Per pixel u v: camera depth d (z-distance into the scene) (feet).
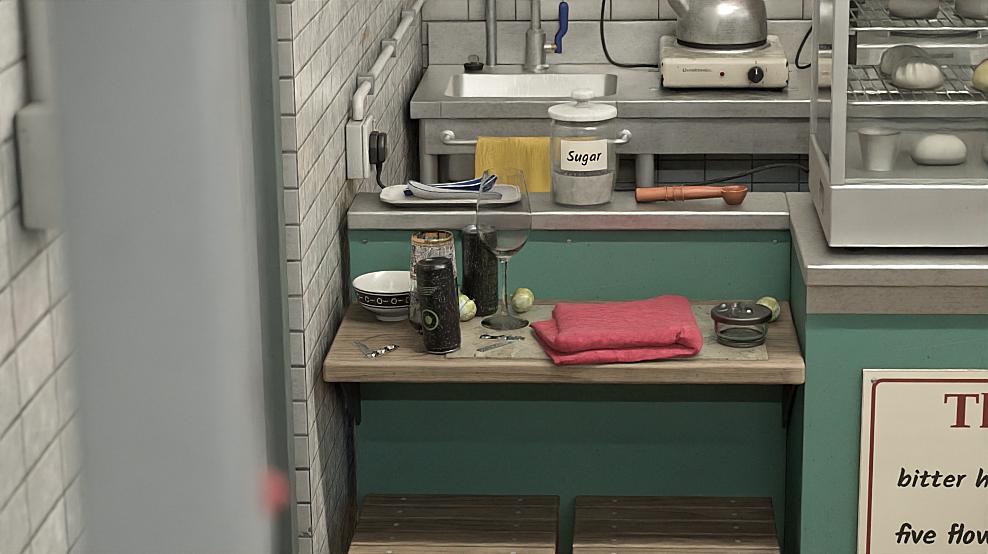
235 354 1.275
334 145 10.795
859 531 10.178
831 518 10.191
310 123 9.987
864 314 9.918
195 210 1.235
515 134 14.042
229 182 1.255
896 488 10.111
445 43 15.181
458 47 15.183
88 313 1.256
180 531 1.289
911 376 9.961
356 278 10.729
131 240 1.242
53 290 5.551
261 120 9.401
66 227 1.242
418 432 11.226
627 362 9.966
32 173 5.213
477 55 15.007
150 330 1.256
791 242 10.847
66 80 1.219
